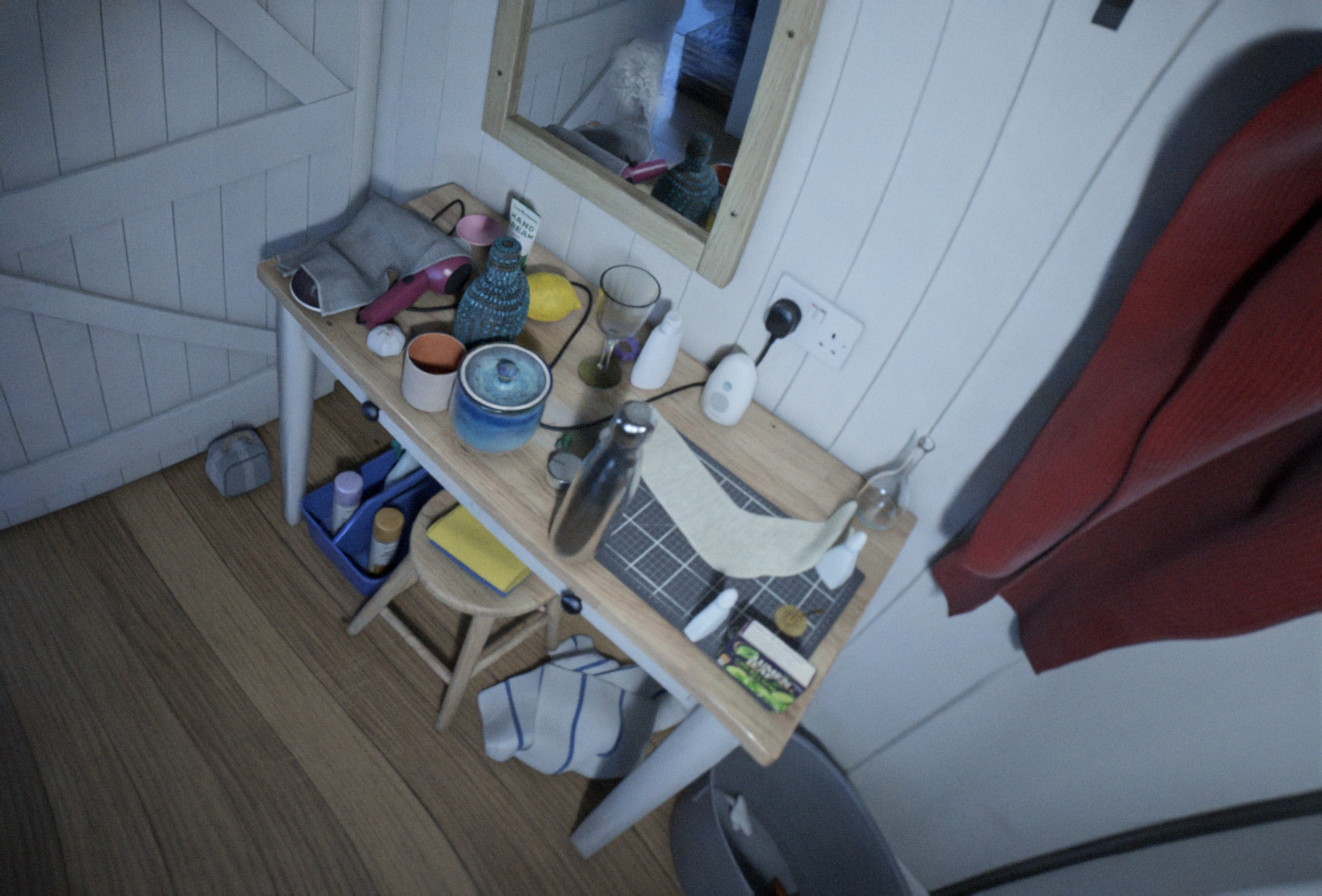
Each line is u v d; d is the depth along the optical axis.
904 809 0.915
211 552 1.546
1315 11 0.490
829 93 0.885
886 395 0.855
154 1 1.252
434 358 1.098
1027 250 0.679
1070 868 0.755
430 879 0.957
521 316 1.089
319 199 1.648
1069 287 0.645
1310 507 0.506
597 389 1.079
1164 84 0.556
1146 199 0.581
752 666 0.638
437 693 1.251
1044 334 0.672
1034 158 0.662
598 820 0.916
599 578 0.803
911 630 0.847
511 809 1.039
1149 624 0.604
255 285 1.645
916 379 0.815
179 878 0.946
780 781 0.974
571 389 1.081
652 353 1.044
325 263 1.229
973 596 0.707
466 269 1.233
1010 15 0.663
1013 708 0.769
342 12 1.483
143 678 1.248
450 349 1.079
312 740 1.156
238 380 1.739
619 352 1.127
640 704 1.141
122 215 1.357
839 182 0.891
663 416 1.027
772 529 0.827
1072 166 0.628
